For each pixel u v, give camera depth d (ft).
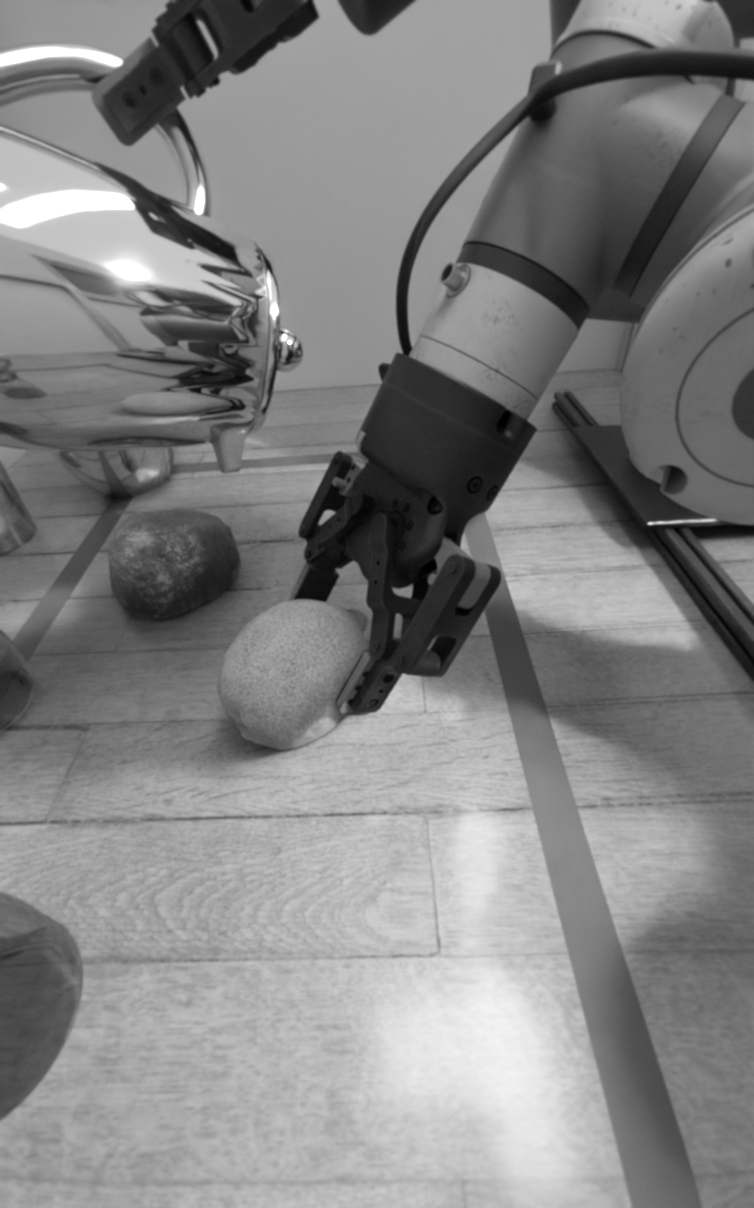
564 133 0.586
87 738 0.999
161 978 0.694
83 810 0.886
